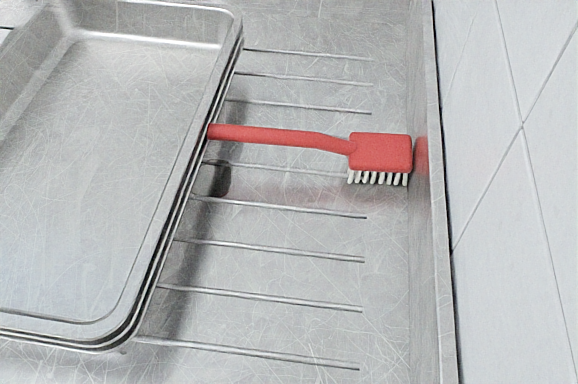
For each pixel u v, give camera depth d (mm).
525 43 340
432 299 443
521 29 350
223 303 553
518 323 302
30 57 707
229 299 556
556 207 268
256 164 672
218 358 516
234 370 509
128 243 556
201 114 592
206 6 730
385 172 671
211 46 768
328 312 548
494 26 415
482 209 395
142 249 479
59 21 761
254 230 613
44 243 555
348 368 509
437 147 539
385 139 634
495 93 394
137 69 740
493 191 373
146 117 678
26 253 547
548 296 266
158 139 653
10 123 666
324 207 635
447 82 576
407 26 842
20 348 520
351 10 869
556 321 254
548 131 288
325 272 578
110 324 433
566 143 264
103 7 754
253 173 668
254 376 505
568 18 277
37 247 552
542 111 299
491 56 415
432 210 489
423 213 527
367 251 596
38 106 689
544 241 279
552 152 280
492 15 424
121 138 654
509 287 322
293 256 591
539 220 288
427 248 488
